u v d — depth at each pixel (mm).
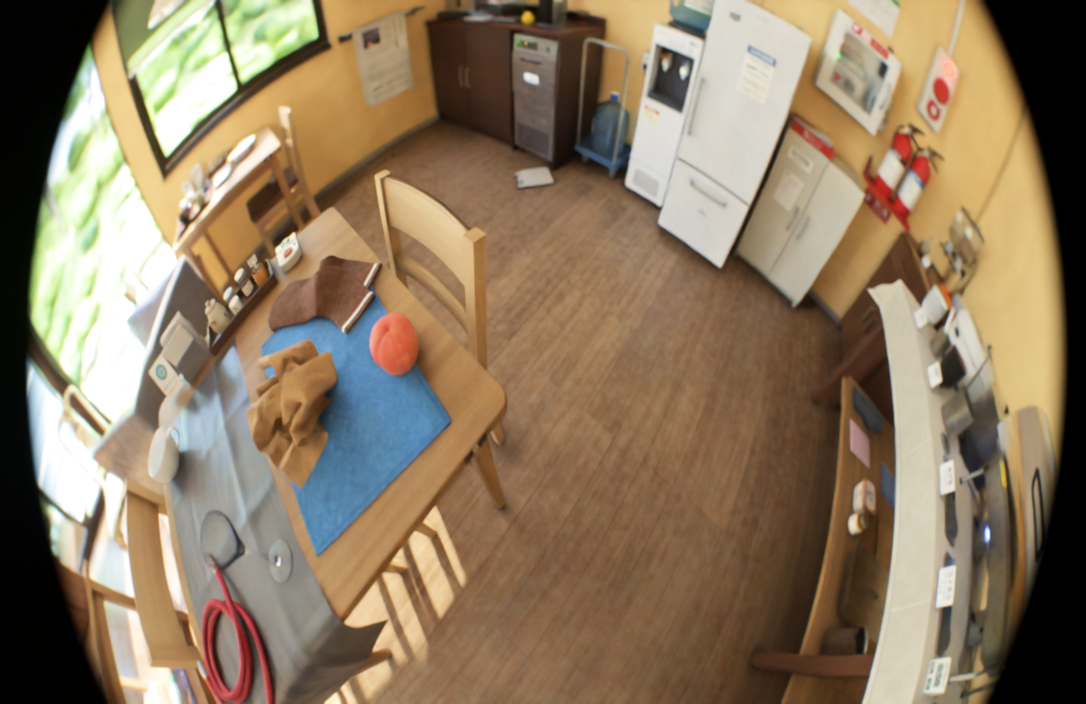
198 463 345
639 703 745
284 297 535
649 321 1506
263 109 1217
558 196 1969
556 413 1254
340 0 1234
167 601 194
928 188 686
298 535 342
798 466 1155
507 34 1612
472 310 631
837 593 648
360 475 399
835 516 789
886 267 1091
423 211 622
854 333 1333
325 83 1530
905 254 894
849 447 923
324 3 1154
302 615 285
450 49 1954
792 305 1665
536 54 1619
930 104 435
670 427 1244
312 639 271
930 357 530
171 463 296
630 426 1241
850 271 1399
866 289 1299
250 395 436
